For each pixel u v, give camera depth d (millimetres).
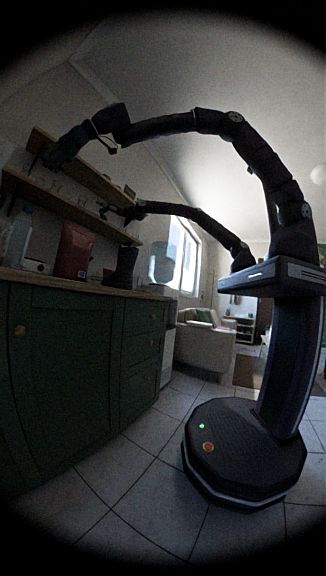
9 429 151
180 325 1558
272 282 313
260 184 1550
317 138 635
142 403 718
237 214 2382
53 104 351
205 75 458
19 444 155
